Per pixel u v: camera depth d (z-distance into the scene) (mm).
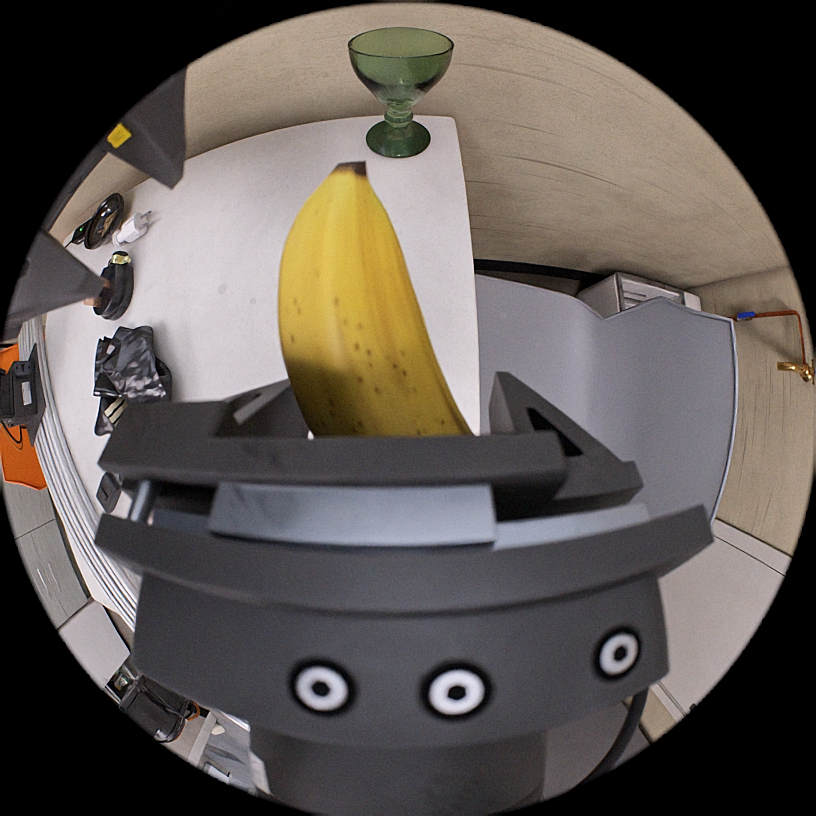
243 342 300
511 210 590
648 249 637
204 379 302
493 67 189
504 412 89
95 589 326
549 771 552
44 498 828
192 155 288
